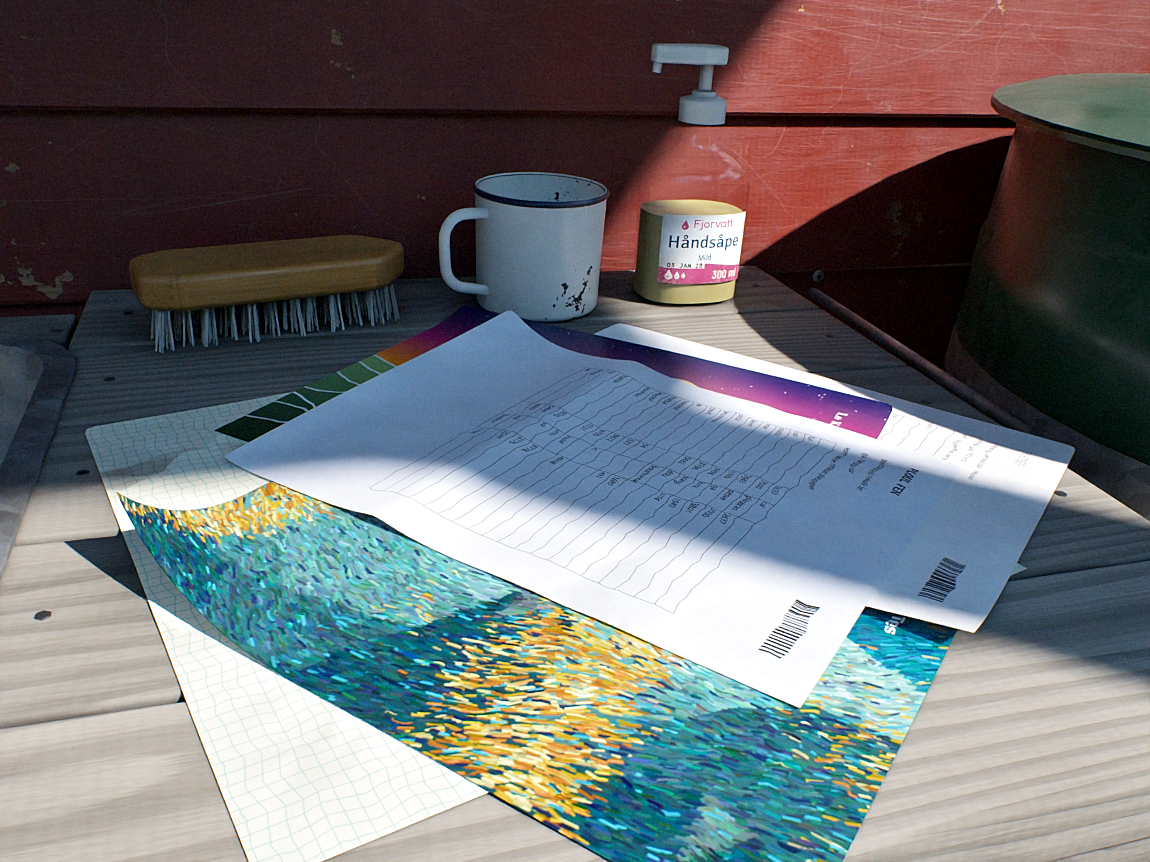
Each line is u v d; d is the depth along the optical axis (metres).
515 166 0.729
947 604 0.378
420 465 0.455
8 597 0.359
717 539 0.411
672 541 0.408
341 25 0.654
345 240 0.633
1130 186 0.523
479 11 0.676
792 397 0.550
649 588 0.378
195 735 0.302
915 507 0.448
